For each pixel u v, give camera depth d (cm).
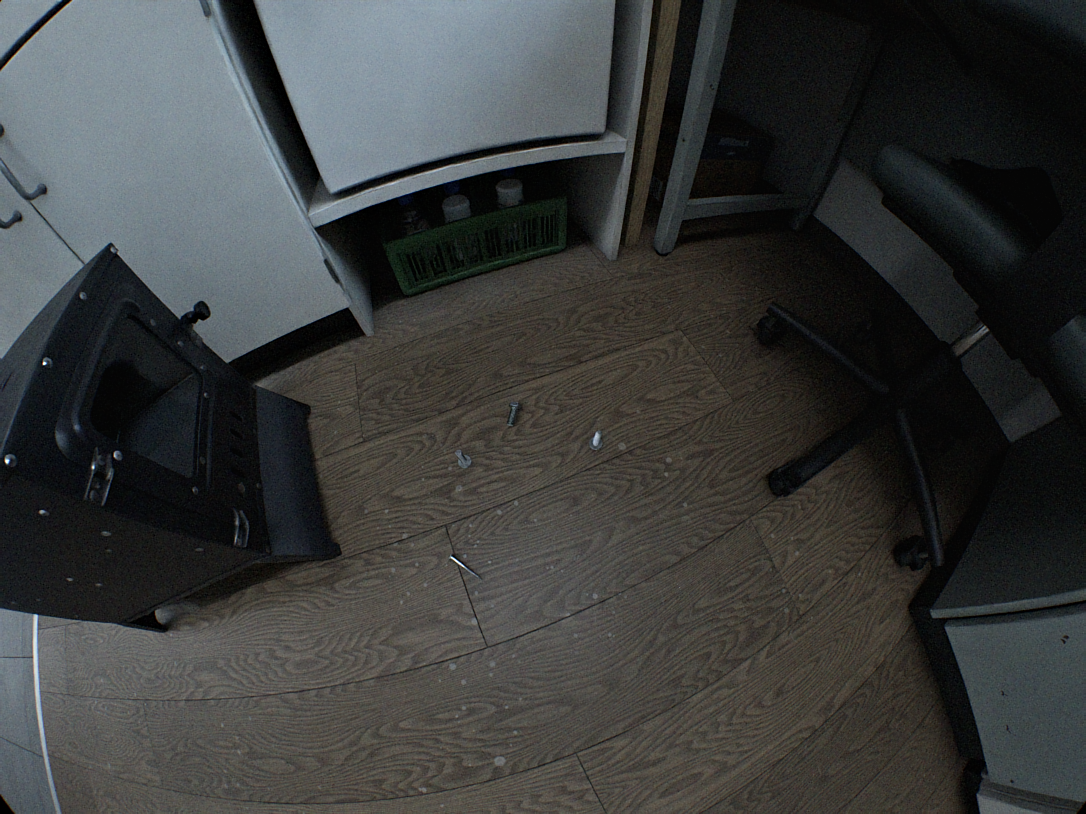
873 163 21.6
